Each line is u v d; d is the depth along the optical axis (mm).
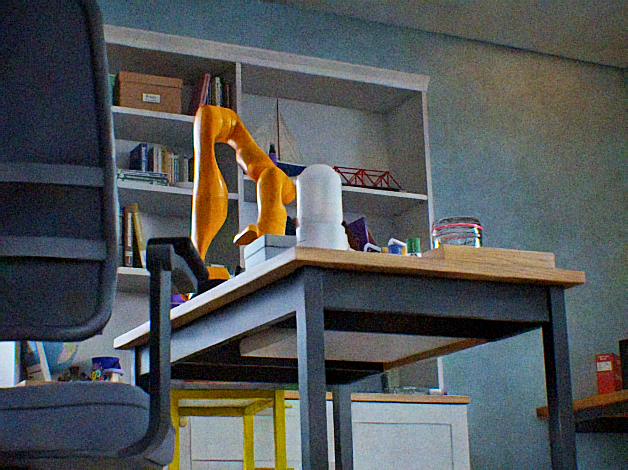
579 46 5788
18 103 1821
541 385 5396
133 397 1801
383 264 2256
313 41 5286
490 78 5671
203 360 2805
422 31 5560
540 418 5353
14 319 1775
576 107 5866
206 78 4703
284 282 2297
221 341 2527
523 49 5803
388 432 4495
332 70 4908
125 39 4537
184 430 4143
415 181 5077
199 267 2002
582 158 5807
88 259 1816
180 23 5020
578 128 5840
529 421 5324
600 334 5609
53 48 1842
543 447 5325
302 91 5052
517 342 5392
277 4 5250
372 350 2803
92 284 1827
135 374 2934
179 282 2004
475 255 2404
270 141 4892
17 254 1783
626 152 5943
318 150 5139
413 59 5500
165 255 1792
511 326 2564
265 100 5082
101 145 1841
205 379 3019
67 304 1802
